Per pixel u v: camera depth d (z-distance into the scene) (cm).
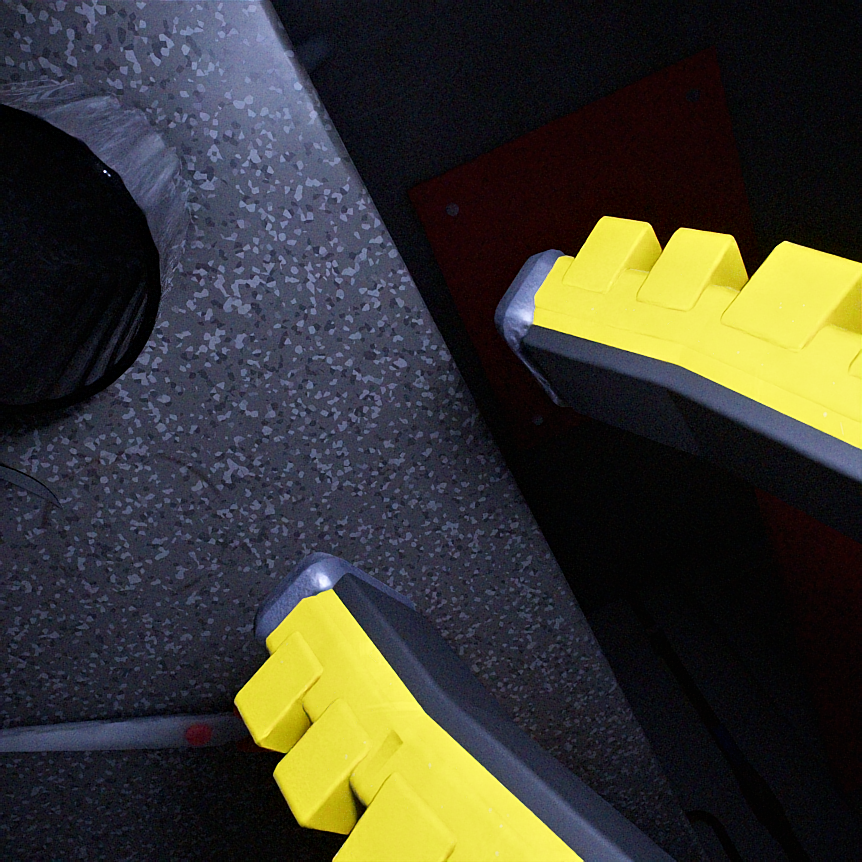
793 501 8.8
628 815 43.2
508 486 32.9
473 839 7.0
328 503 31.6
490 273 122.0
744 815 113.8
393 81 109.3
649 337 8.7
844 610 55.0
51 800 35.2
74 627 31.8
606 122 115.8
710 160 121.1
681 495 148.8
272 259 27.2
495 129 114.5
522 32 109.8
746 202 125.1
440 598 34.7
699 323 8.4
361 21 105.5
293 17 103.9
